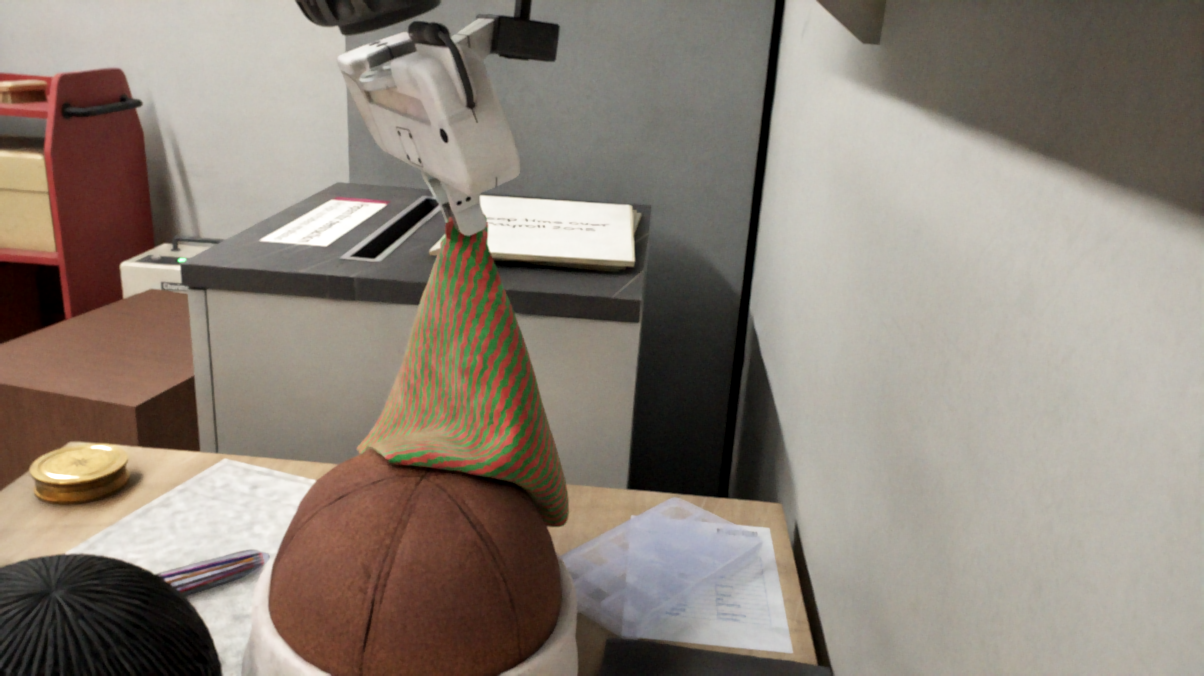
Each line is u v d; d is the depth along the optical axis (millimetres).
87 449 894
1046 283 386
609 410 985
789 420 1013
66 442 1836
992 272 448
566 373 975
